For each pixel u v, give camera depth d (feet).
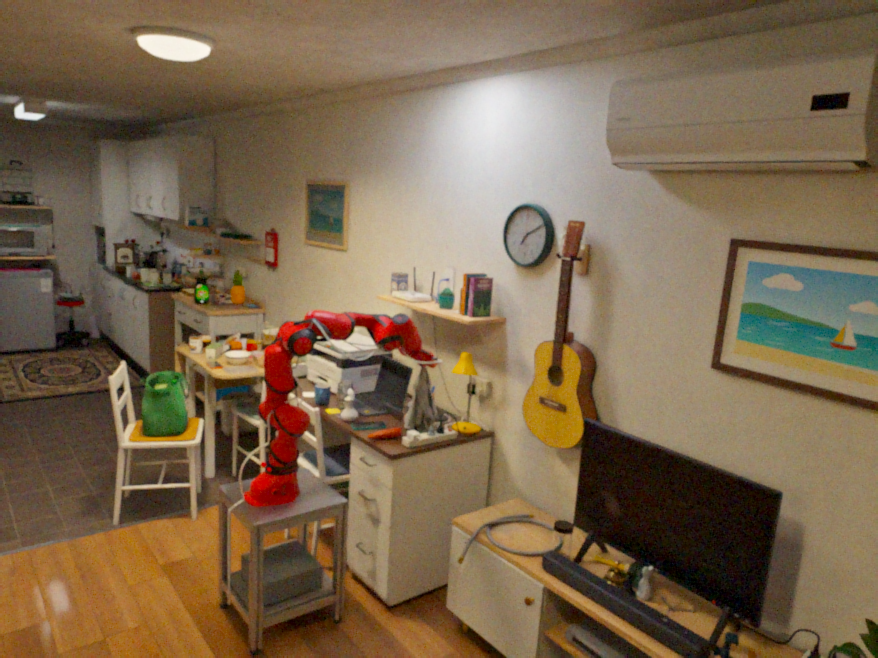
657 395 7.714
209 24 8.328
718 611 7.057
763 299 6.614
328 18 7.696
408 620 9.168
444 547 9.768
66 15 8.336
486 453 9.953
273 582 8.481
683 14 6.698
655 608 7.038
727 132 6.172
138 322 19.420
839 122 5.408
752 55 6.579
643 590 7.176
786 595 6.670
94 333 24.645
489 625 8.271
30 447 14.247
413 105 11.121
